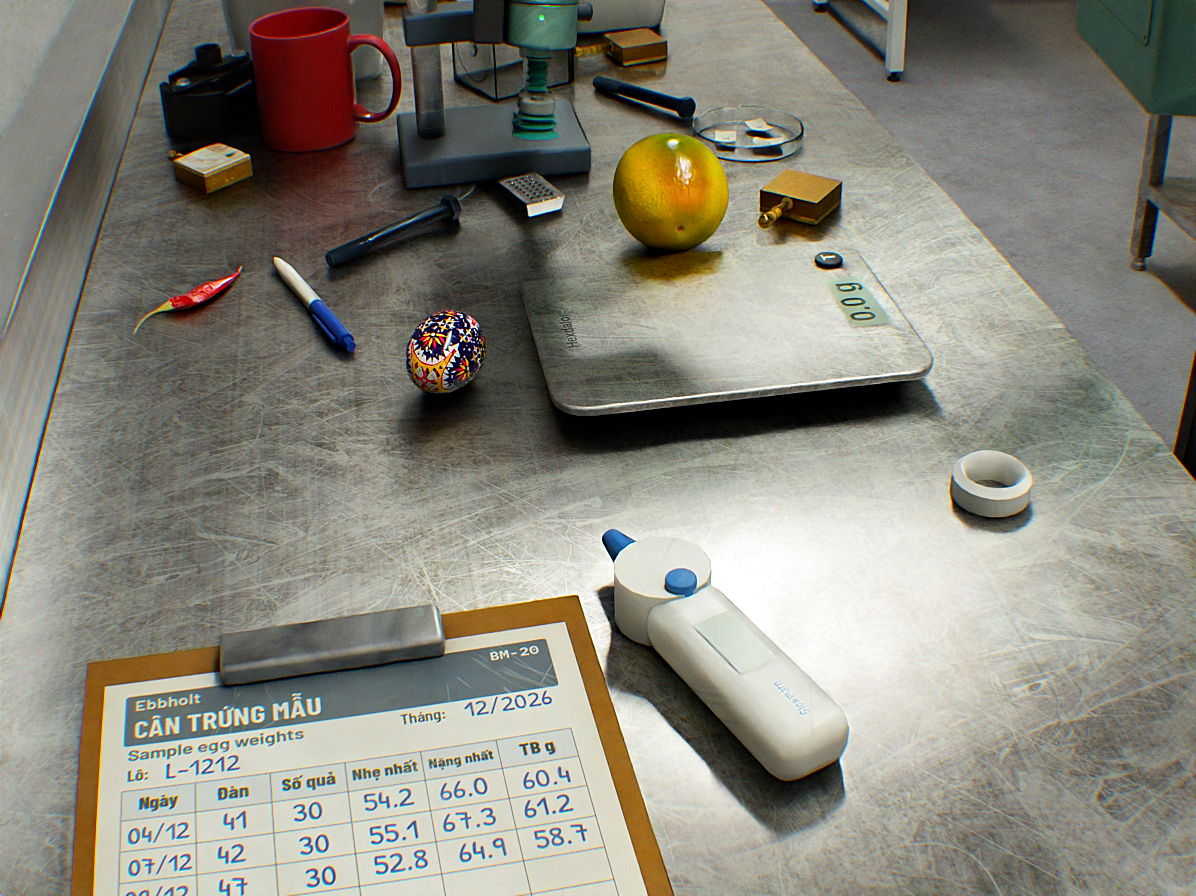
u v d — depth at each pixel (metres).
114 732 0.600
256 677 0.623
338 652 0.627
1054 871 0.528
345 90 1.130
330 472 0.766
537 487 0.750
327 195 1.065
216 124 1.166
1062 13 4.422
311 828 0.556
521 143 1.079
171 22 1.470
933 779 0.573
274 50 1.091
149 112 1.238
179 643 0.654
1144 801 0.554
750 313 0.860
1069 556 0.689
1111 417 0.791
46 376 0.828
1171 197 2.739
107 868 0.537
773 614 0.662
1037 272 2.900
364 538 0.718
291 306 0.922
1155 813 0.549
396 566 0.699
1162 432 2.401
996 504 0.711
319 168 1.110
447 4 1.055
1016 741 0.588
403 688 0.622
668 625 0.621
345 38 1.113
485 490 0.749
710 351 0.824
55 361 0.855
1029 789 0.565
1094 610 0.655
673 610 0.625
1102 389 0.815
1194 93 1.203
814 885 0.530
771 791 0.572
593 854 0.543
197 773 0.580
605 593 0.678
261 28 1.133
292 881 0.533
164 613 0.672
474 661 0.636
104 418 0.817
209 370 0.858
